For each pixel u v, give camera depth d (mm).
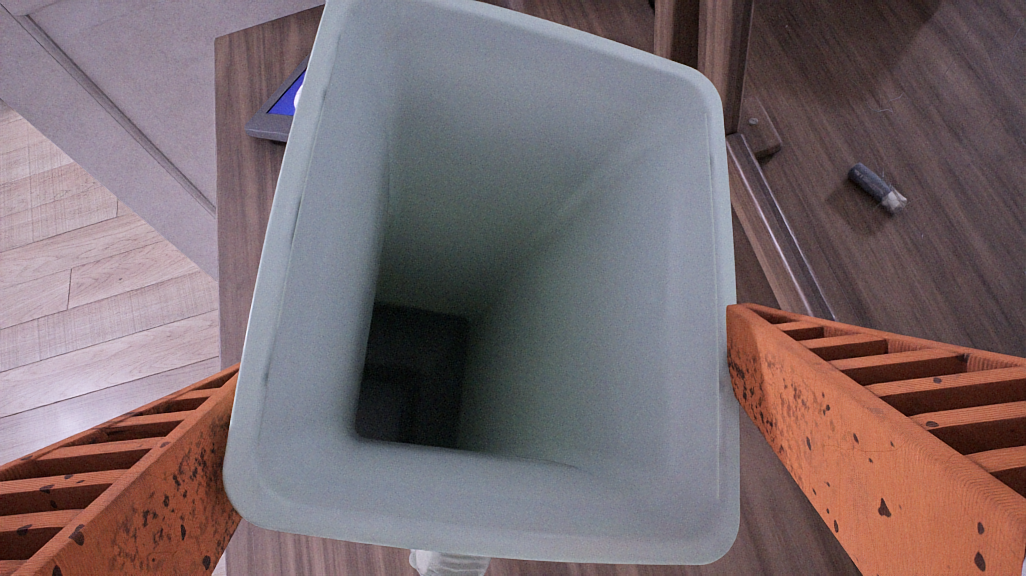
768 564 458
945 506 55
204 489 84
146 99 1068
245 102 741
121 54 990
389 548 503
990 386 70
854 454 70
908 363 78
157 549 72
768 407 94
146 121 1112
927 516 58
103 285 1760
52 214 1906
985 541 50
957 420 63
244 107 738
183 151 1185
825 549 456
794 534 463
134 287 1740
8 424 1617
